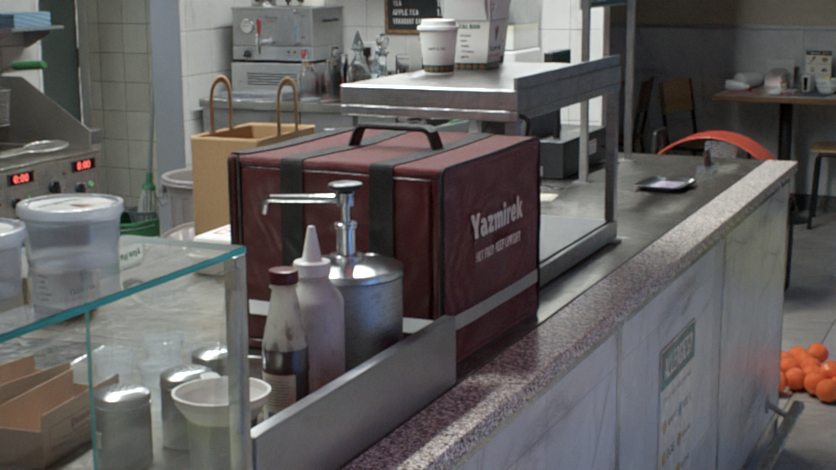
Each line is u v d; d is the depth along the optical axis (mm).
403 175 1925
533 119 3744
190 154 6122
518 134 2306
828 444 4216
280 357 1587
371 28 6296
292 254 2028
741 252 3448
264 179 2030
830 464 4048
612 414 2439
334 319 1672
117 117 7001
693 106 8085
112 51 6938
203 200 2810
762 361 3863
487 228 2046
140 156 6985
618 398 2460
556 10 5905
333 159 1999
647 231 2993
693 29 8259
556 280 2538
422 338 1797
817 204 8130
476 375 1957
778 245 3964
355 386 1624
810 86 7649
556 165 3705
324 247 2002
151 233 6629
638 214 3195
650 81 7974
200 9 6107
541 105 2397
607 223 2868
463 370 1982
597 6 3697
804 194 8152
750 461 3788
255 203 2045
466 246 1995
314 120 5852
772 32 8065
